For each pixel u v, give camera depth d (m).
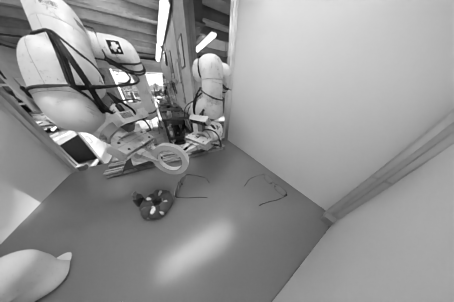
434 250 0.072
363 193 0.263
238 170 0.546
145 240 0.282
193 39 1.179
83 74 0.184
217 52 3.572
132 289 0.211
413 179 0.170
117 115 0.203
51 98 0.169
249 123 0.603
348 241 0.172
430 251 0.074
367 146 0.253
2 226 0.272
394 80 0.202
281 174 0.495
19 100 2.828
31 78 0.159
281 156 0.472
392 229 0.120
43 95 0.166
